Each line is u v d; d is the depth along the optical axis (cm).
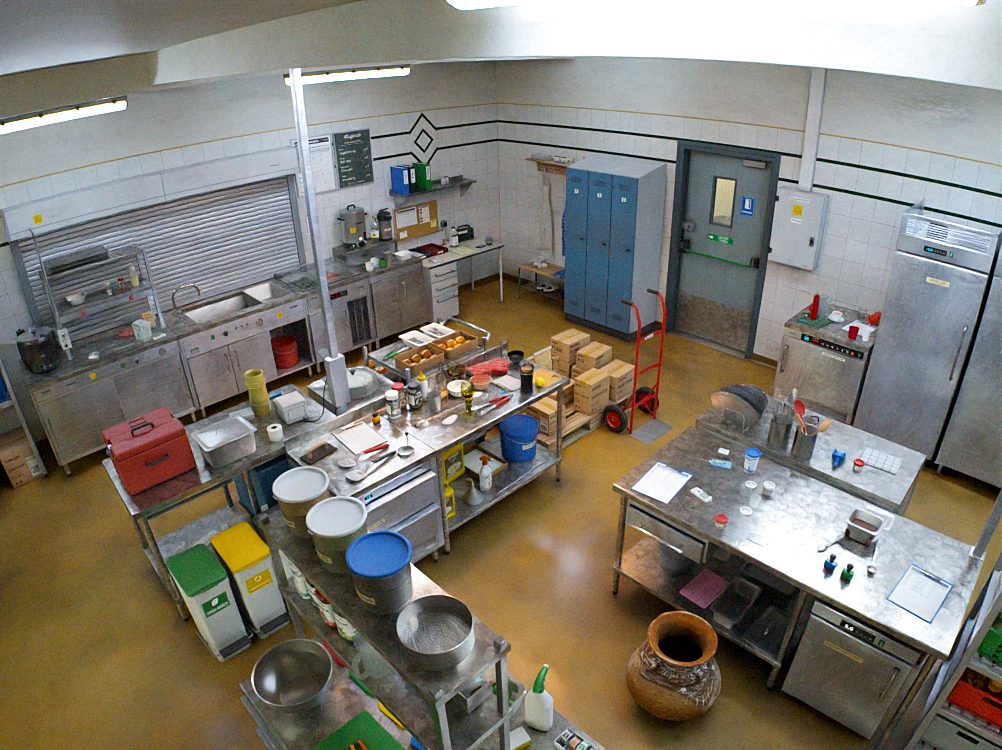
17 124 344.5
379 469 349.5
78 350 497.9
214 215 573.4
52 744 274.8
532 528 433.5
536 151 760.9
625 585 384.3
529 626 358.2
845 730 284.4
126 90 380.0
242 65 283.2
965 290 401.6
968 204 447.4
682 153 622.3
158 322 545.9
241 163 556.9
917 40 97.9
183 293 576.8
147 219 529.0
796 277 583.0
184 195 529.2
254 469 374.5
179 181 521.6
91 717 292.5
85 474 489.7
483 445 485.5
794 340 516.4
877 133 481.4
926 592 256.4
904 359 452.0
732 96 562.4
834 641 268.4
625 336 695.6
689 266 678.5
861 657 259.9
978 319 417.6
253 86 559.9
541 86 719.0
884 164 486.2
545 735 206.0
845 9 104.8
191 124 531.8
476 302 808.6
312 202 330.1
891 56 102.4
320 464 354.2
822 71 488.9
